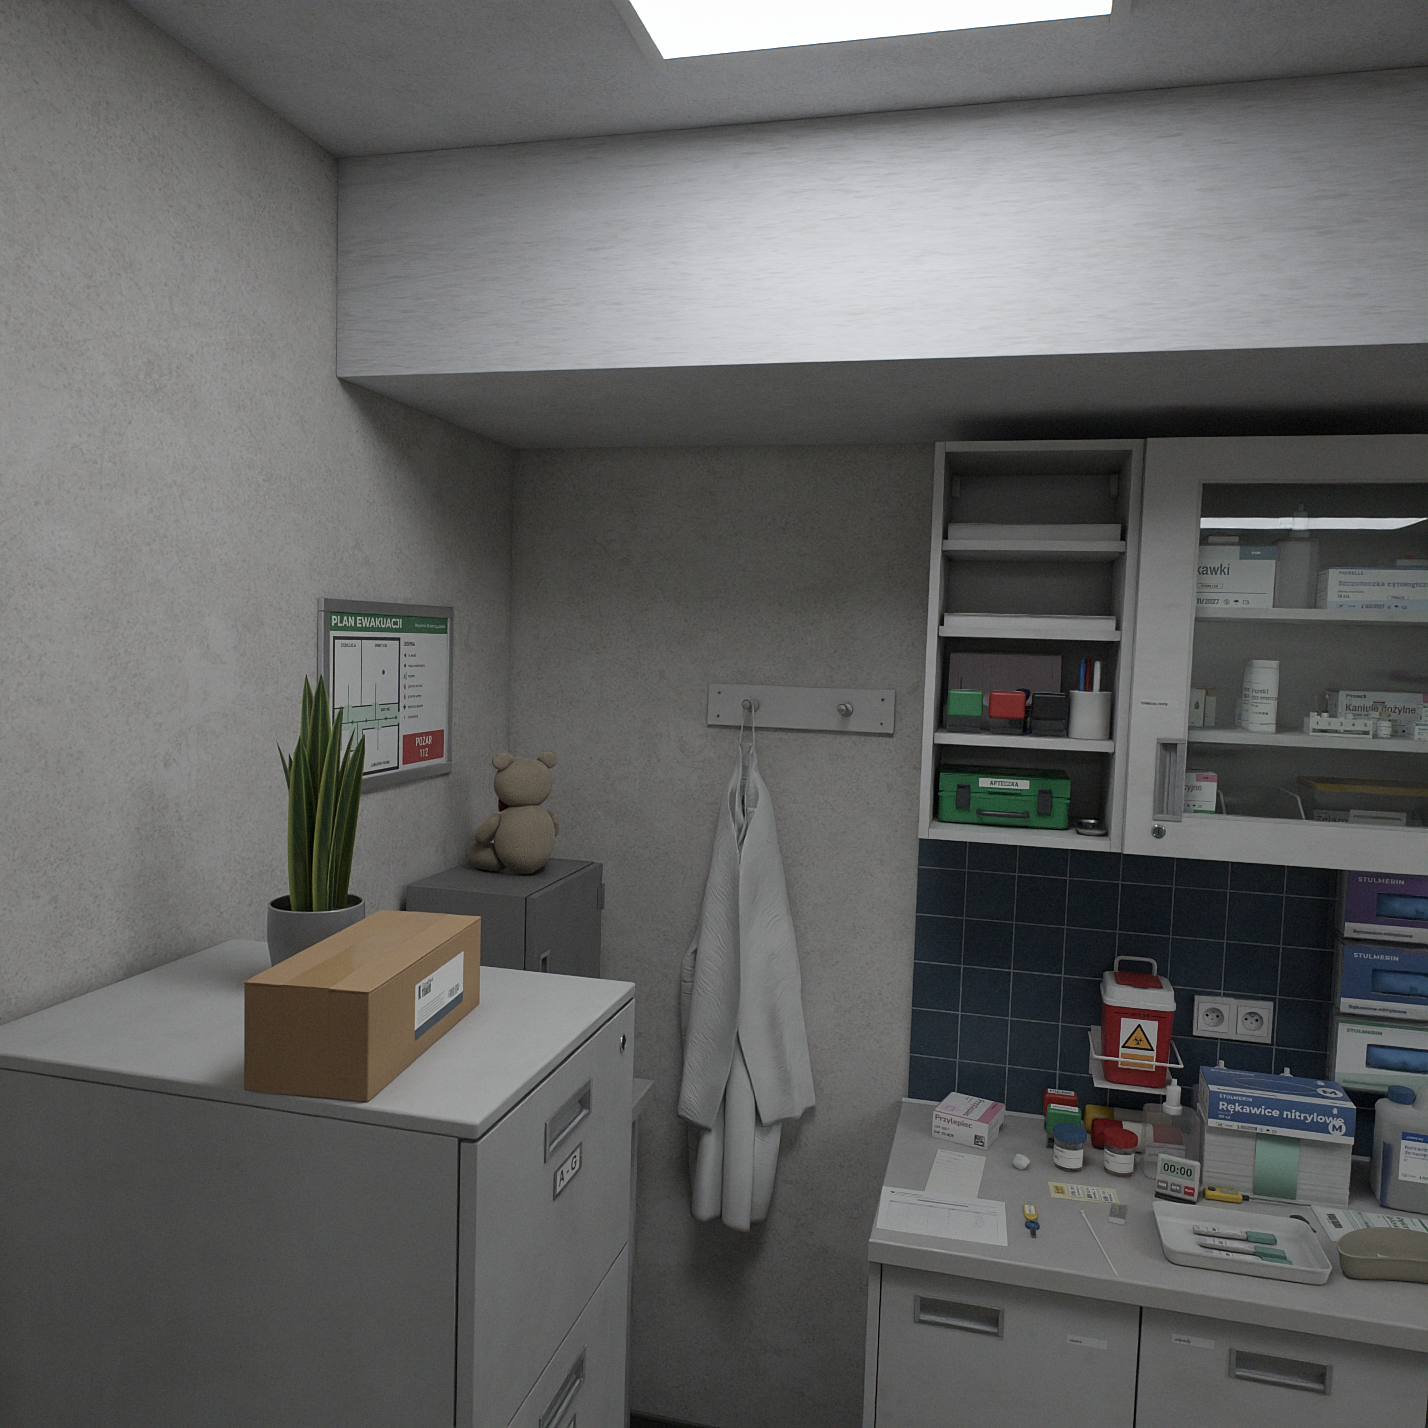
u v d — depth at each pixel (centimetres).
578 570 254.4
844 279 167.3
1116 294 158.1
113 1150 117.9
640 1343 261.8
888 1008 242.8
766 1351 254.3
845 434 226.5
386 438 204.9
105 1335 119.6
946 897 237.5
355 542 196.9
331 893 145.2
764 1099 242.1
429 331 184.3
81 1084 118.5
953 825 212.6
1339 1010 213.1
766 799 238.9
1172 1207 194.3
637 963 256.5
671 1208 257.9
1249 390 178.5
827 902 244.7
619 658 253.2
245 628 169.7
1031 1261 179.9
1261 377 170.0
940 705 225.5
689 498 247.1
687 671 249.5
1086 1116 227.4
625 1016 148.9
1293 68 148.9
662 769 252.3
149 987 144.0
